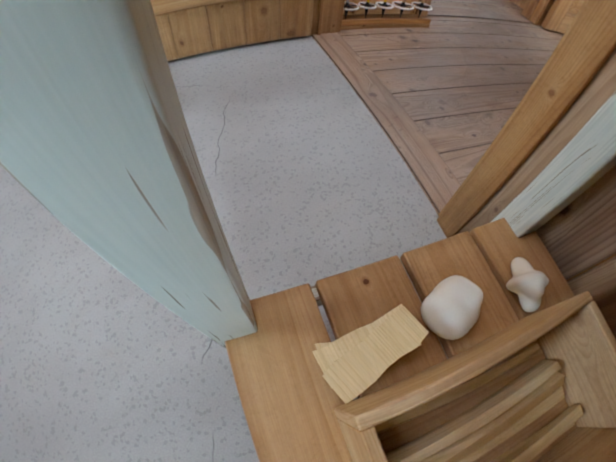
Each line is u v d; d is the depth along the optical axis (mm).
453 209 630
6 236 630
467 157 818
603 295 342
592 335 243
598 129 252
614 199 304
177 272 147
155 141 77
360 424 197
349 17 1210
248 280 612
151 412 473
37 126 59
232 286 188
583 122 321
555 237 411
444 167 783
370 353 301
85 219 92
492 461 250
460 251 394
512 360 296
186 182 97
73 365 500
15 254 607
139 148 77
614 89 266
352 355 303
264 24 999
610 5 222
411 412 269
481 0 1608
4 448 397
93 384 487
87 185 81
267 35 1042
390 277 372
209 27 938
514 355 302
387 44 1128
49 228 648
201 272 156
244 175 746
